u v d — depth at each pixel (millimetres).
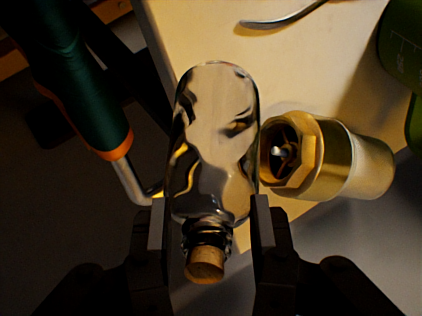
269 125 537
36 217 1034
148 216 263
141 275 224
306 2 509
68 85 502
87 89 504
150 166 1049
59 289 219
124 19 1373
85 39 901
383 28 555
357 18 545
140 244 247
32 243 997
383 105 619
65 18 472
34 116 1194
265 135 545
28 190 1082
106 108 527
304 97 562
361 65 576
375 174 563
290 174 510
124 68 802
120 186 1034
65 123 1157
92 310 225
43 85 629
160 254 239
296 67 539
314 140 514
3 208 1067
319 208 916
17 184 1099
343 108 594
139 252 235
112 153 548
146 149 1079
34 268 962
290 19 502
